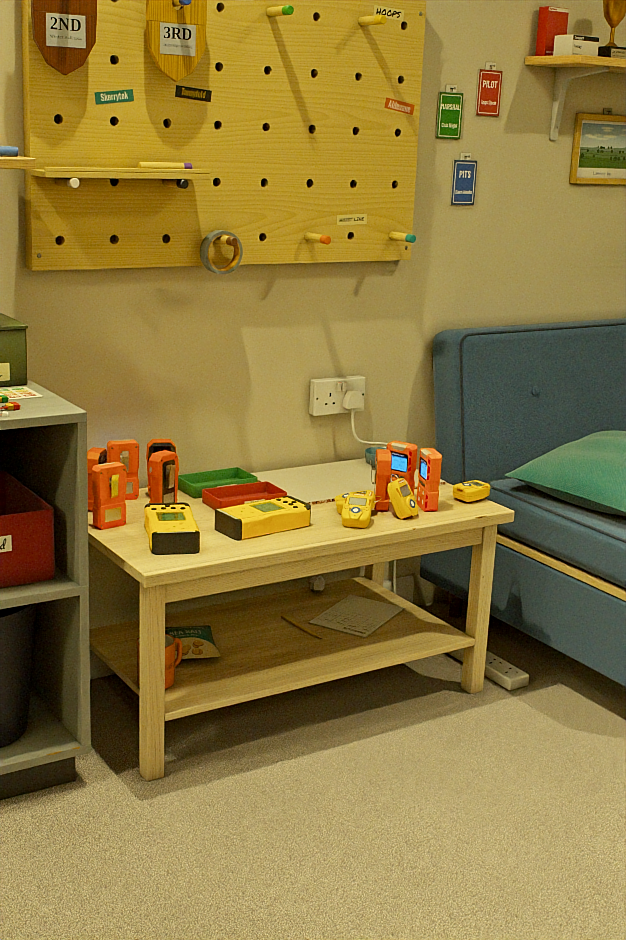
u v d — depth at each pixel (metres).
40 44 2.295
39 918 1.948
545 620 2.830
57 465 2.251
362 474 2.883
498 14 2.951
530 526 2.837
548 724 2.670
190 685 2.473
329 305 2.902
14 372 2.312
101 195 2.483
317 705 2.714
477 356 3.020
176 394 2.740
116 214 2.511
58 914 1.961
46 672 2.445
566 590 2.758
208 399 2.788
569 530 2.729
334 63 2.697
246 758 2.473
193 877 2.074
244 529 2.412
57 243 2.499
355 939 1.932
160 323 2.673
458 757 2.513
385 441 3.100
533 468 2.861
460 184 3.015
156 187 2.544
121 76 2.441
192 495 2.672
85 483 2.177
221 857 2.135
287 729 2.600
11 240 2.446
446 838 2.221
